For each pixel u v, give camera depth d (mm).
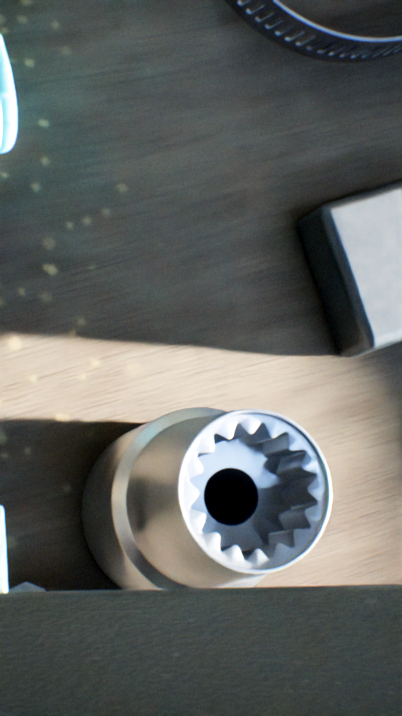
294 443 267
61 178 309
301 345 318
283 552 264
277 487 276
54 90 311
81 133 311
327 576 313
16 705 67
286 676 69
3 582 236
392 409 321
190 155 317
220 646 73
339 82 327
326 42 317
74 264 307
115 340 307
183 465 260
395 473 319
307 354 318
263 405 314
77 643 74
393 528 318
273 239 319
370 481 318
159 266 312
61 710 67
